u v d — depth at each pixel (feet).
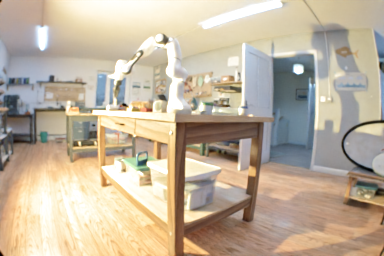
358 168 5.743
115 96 5.749
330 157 9.008
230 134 4.085
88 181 7.134
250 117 4.104
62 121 16.060
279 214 5.259
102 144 6.745
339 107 8.604
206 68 15.921
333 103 8.858
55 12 7.151
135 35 12.114
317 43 9.212
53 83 15.080
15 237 2.582
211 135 3.727
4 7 4.772
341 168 8.483
